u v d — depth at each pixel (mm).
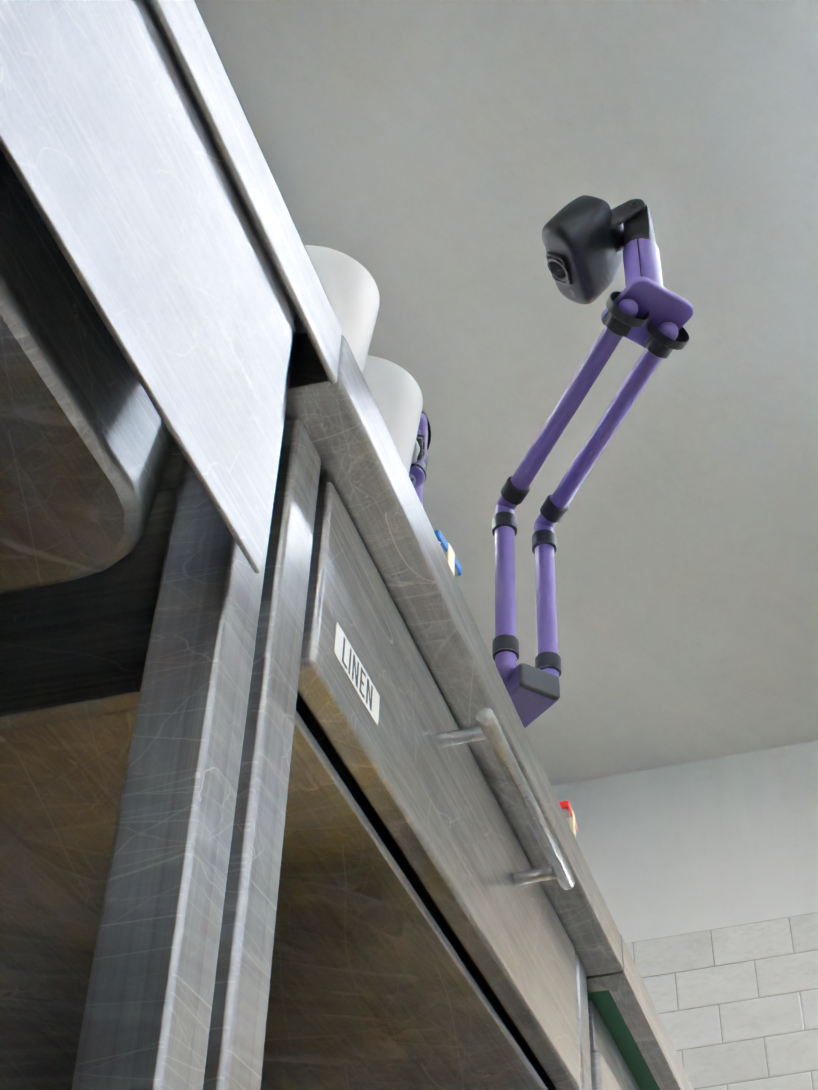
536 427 3148
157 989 552
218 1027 616
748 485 3336
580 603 3587
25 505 657
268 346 746
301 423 858
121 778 847
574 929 1343
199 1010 570
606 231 1360
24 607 848
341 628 859
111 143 596
